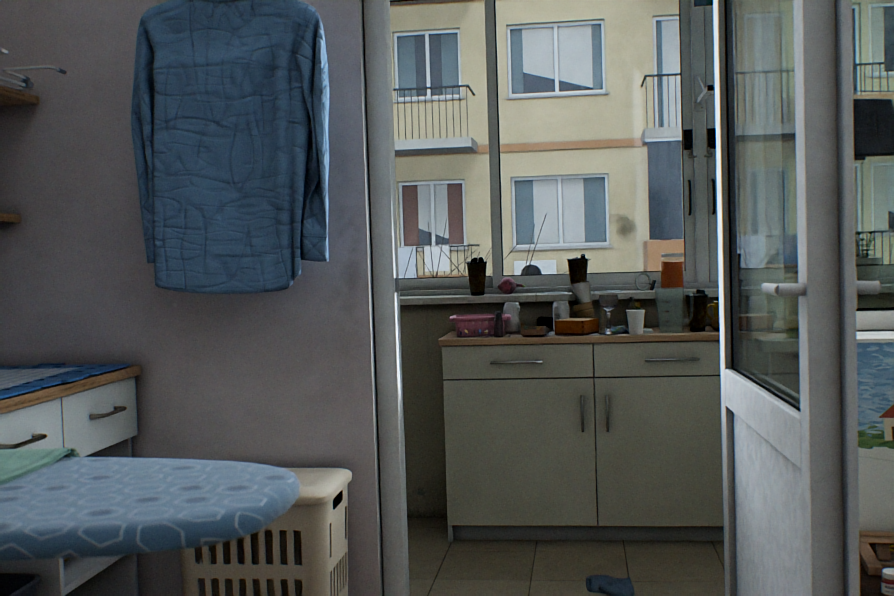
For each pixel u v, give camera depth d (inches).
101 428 98.60
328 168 97.02
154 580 108.02
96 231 107.00
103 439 98.95
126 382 104.24
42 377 93.32
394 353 105.03
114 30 105.68
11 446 81.11
